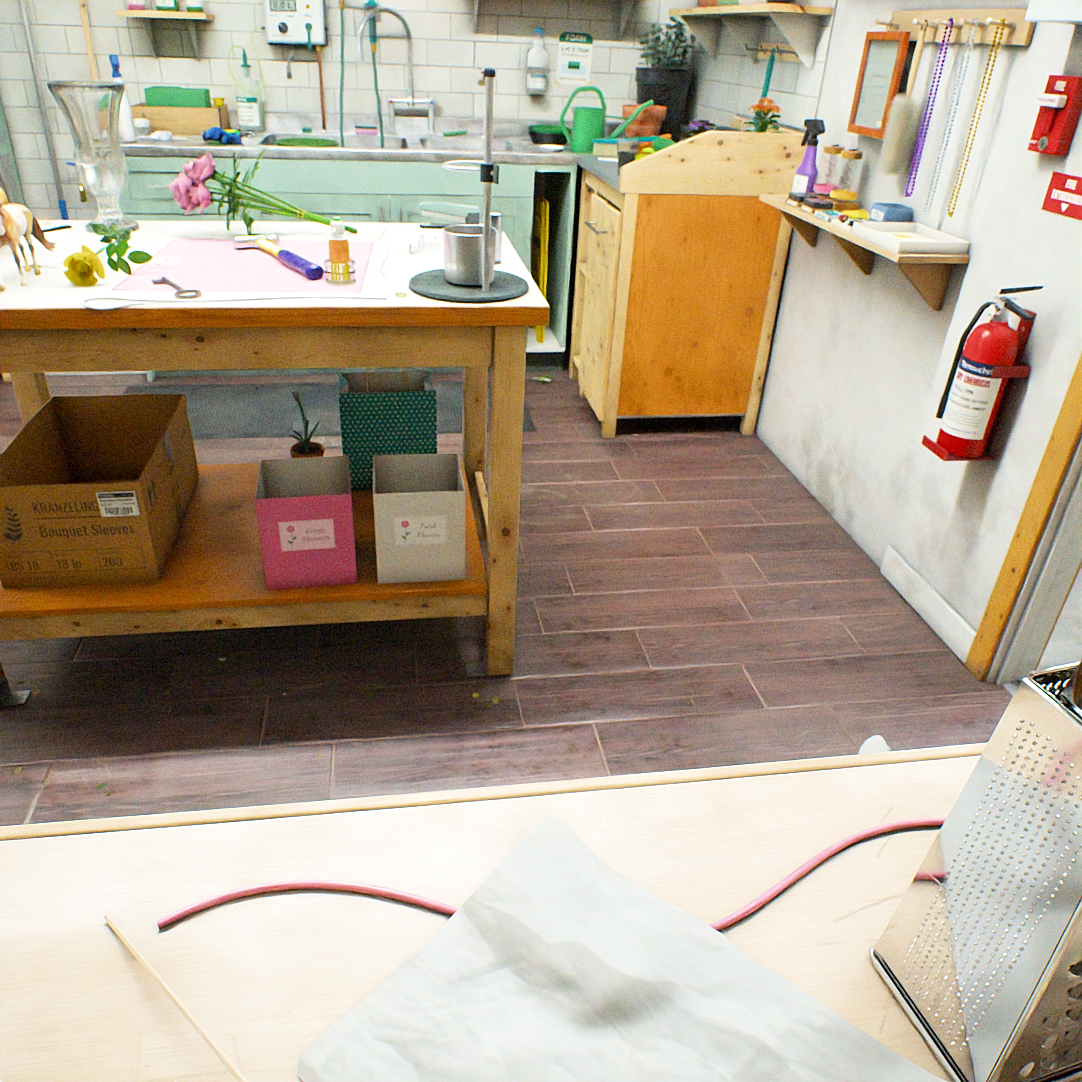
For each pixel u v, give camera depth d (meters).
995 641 2.015
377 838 0.496
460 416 3.355
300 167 3.228
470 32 3.636
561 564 2.461
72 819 1.609
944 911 0.391
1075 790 0.320
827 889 0.478
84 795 1.660
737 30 3.084
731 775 0.550
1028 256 1.874
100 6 3.391
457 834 0.501
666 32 3.597
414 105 3.680
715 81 3.562
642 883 0.477
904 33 2.189
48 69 3.470
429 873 0.477
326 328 1.560
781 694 2.009
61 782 1.685
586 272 3.306
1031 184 1.854
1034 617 1.971
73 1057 0.383
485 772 1.759
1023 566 1.912
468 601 1.914
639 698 1.976
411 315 1.525
